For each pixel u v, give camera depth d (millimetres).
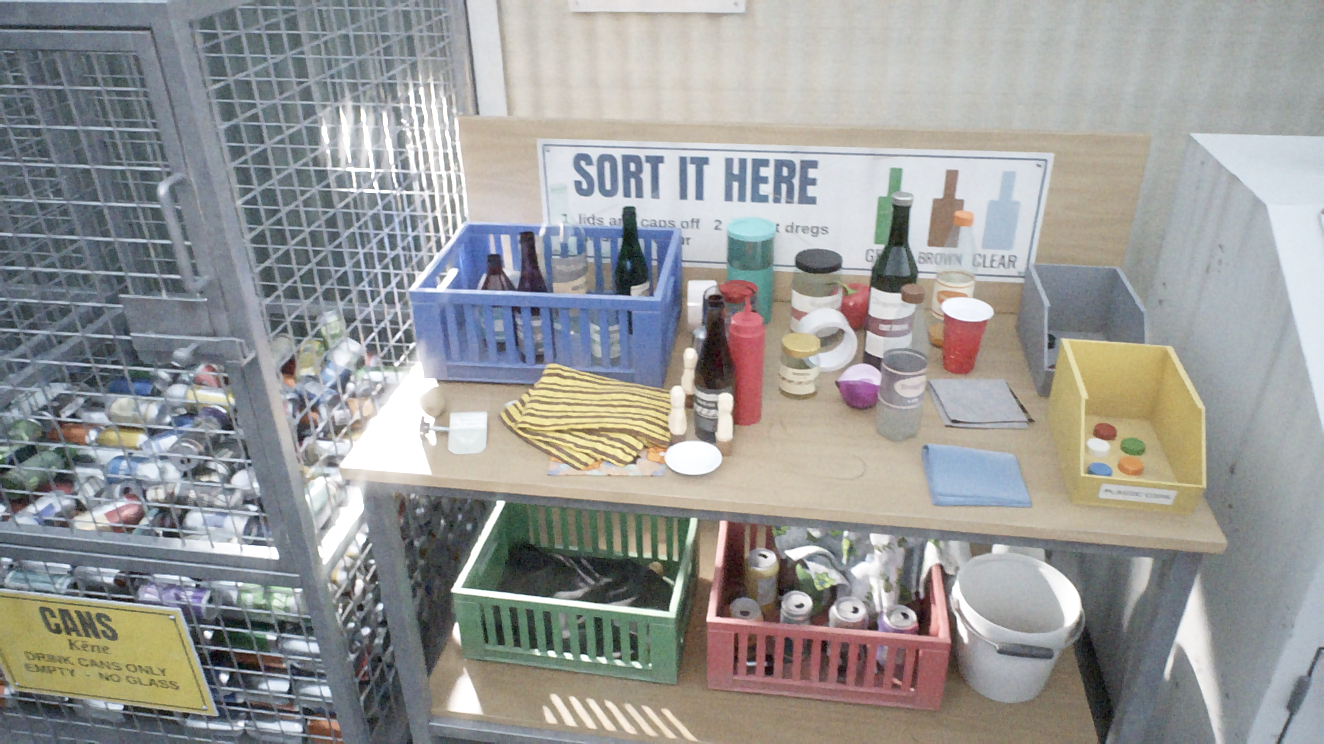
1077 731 1619
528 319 1520
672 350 1680
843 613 1648
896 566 1758
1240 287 1477
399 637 1581
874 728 1633
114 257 2842
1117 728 1438
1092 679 2119
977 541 1304
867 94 2300
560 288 1668
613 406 1458
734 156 1712
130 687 1740
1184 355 1680
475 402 1542
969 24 2181
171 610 1619
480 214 1849
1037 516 1266
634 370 1534
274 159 2590
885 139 1655
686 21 2279
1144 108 2212
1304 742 1346
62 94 2608
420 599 2070
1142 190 2293
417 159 2536
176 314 1304
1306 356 1273
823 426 1462
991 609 1772
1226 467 1486
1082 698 1679
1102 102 2223
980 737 1613
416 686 1634
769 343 1695
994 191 1668
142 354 1348
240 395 1360
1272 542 1329
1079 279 1654
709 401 1390
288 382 2301
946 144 1643
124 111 2609
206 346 1295
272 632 1738
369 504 1447
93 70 2547
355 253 2706
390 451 1427
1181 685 1604
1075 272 1649
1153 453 1377
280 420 1384
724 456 1397
